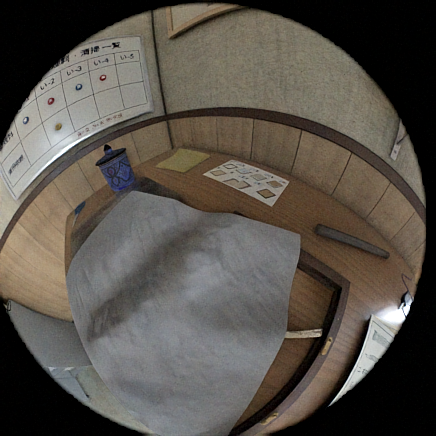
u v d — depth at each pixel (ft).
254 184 0.989
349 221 0.649
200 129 1.502
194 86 1.029
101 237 0.683
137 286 0.503
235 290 0.490
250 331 0.342
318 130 0.619
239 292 0.483
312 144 0.751
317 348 0.225
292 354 0.260
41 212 0.788
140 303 0.416
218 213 0.758
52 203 0.924
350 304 0.301
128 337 0.320
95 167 1.312
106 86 0.681
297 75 0.390
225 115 1.123
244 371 0.252
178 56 0.701
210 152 1.564
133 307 0.401
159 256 0.623
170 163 1.349
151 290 0.463
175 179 1.133
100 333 0.301
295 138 0.834
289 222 0.709
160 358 0.299
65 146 0.764
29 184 0.462
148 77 0.998
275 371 0.226
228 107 1.031
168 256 0.604
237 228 0.648
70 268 0.526
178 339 0.358
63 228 1.194
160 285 0.475
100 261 0.565
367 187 0.505
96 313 0.393
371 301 0.233
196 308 0.426
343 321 0.264
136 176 1.309
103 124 1.034
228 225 0.661
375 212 0.502
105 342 0.275
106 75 0.551
